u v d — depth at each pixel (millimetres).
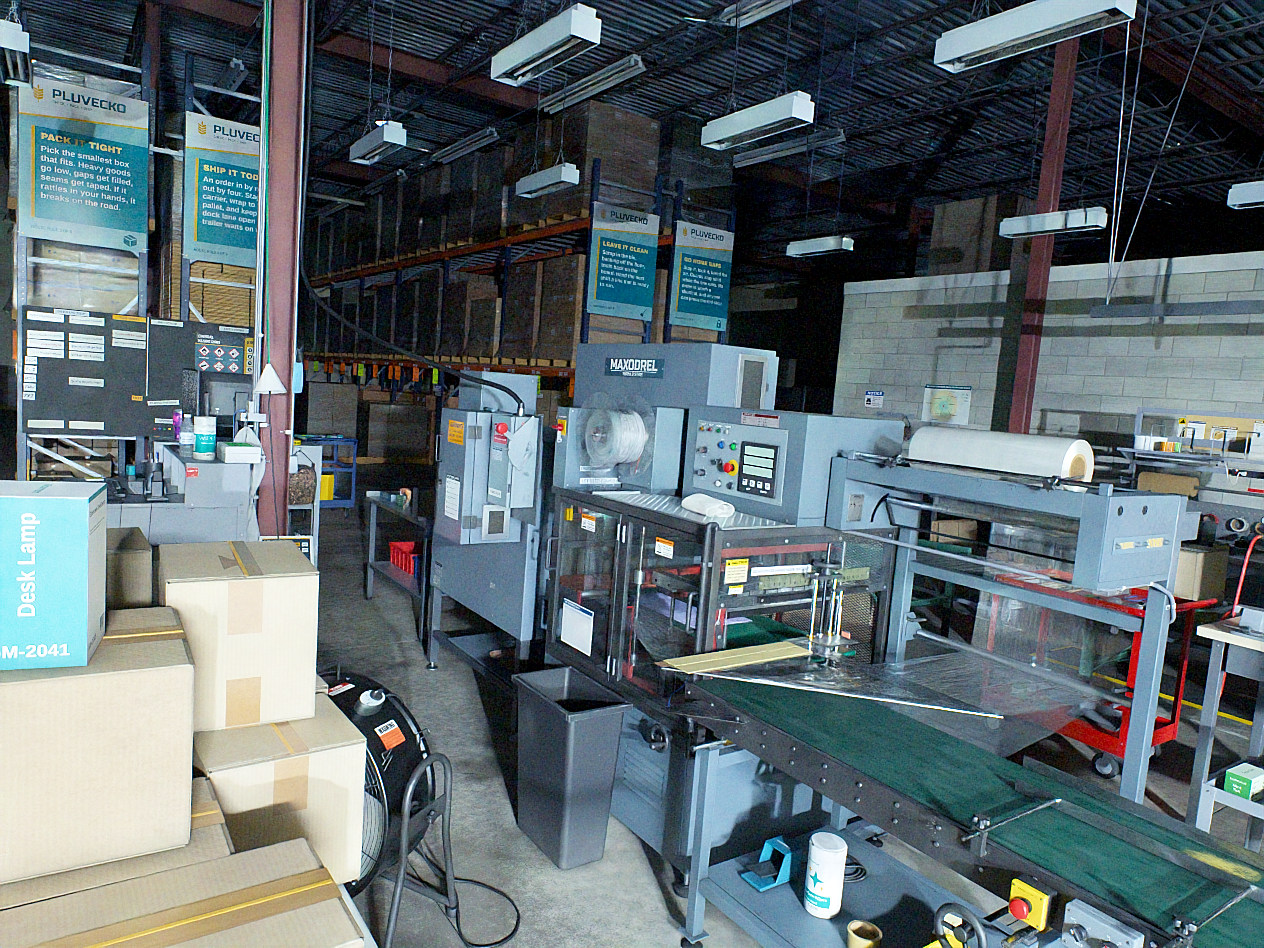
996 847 1812
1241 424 6271
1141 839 1847
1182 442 6590
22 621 1093
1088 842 1859
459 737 4008
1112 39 9206
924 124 13591
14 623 1089
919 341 10586
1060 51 8666
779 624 3468
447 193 15366
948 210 10975
